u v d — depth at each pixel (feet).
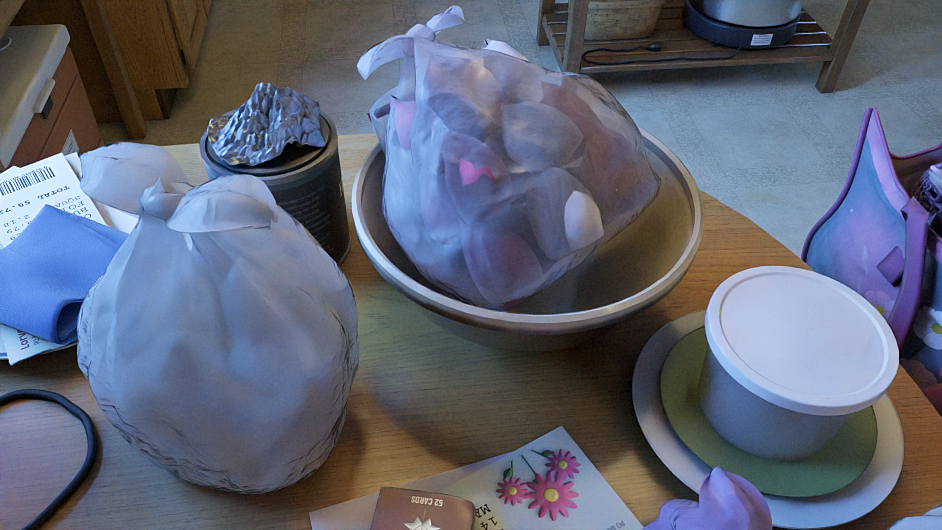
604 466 1.792
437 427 1.860
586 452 1.818
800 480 1.693
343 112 7.282
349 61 7.957
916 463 1.813
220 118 2.036
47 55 5.466
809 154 6.936
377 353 2.019
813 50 7.440
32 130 5.127
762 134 7.148
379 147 2.034
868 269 2.465
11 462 1.771
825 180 6.667
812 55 7.370
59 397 1.877
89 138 6.147
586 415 1.892
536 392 1.939
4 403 1.886
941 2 9.191
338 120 7.185
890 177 2.343
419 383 1.952
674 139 7.065
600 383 1.963
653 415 1.830
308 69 7.828
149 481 1.743
